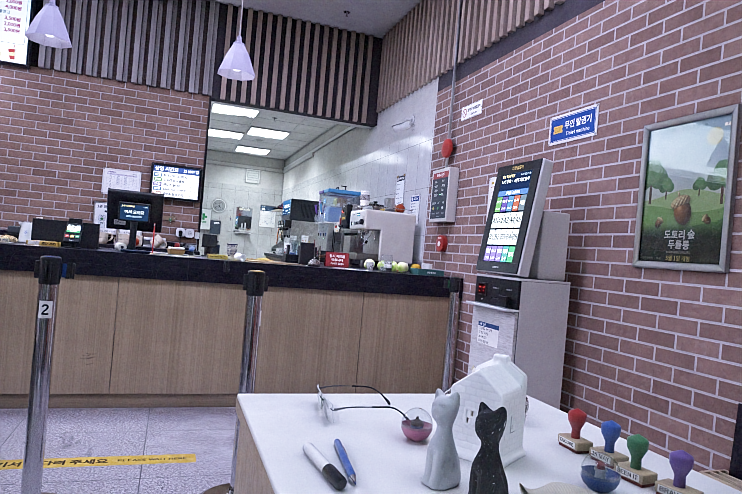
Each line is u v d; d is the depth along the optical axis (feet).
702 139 7.374
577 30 9.980
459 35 14.225
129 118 17.303
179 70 17.591
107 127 17.108
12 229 11.436
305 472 2.253
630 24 8.784
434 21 15.704
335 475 2.125
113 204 12.220
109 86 17.108
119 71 17.036
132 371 10.886
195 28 17.712
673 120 7.781
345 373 12.293
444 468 2.209
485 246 9.921
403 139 17.413
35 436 6.441
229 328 11.461
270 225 36.556
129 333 10.850
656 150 8.073
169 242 17.712
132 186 17.363
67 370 10.518
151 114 17.508
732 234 6.890
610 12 9.228
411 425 2.748
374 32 19.399
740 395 6.628
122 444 9.012
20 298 10.237
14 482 7.371
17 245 10.142
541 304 9.000
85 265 10.510
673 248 7.660
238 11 18.144
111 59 17.039
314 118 19.698
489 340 9.486
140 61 17.304
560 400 9.599
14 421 9.629
